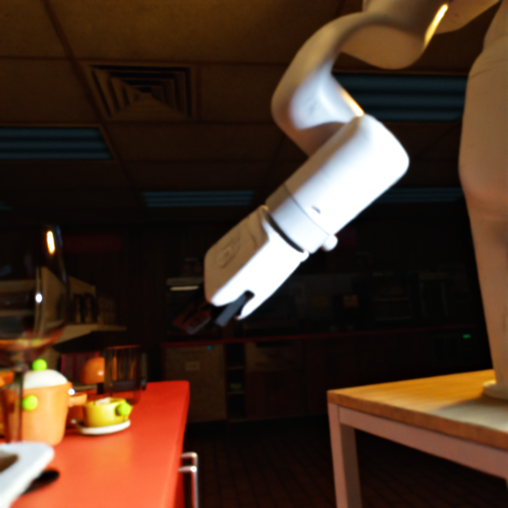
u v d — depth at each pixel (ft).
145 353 13.007
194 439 12.329
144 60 6.567
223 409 12.928
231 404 15.189
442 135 9.890
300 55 1.408
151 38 6.102
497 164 1.437
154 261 15.928
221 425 12.889
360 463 9.384
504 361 1.585
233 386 13.159
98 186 11.962
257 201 14.237
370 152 1.189
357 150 1.200
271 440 11.728
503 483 7.813
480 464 1.192
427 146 10.507
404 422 1.483
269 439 11.845
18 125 8.248
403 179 12.872
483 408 1.404
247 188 12.787
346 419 1.819
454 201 15.570
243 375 13.416
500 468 1.134
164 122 8.529
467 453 1.234
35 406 1.413
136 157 10.152
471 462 1.221
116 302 15.460
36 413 1.443
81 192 12.369
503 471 1.126
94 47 6.221
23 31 5.822
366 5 1.851
